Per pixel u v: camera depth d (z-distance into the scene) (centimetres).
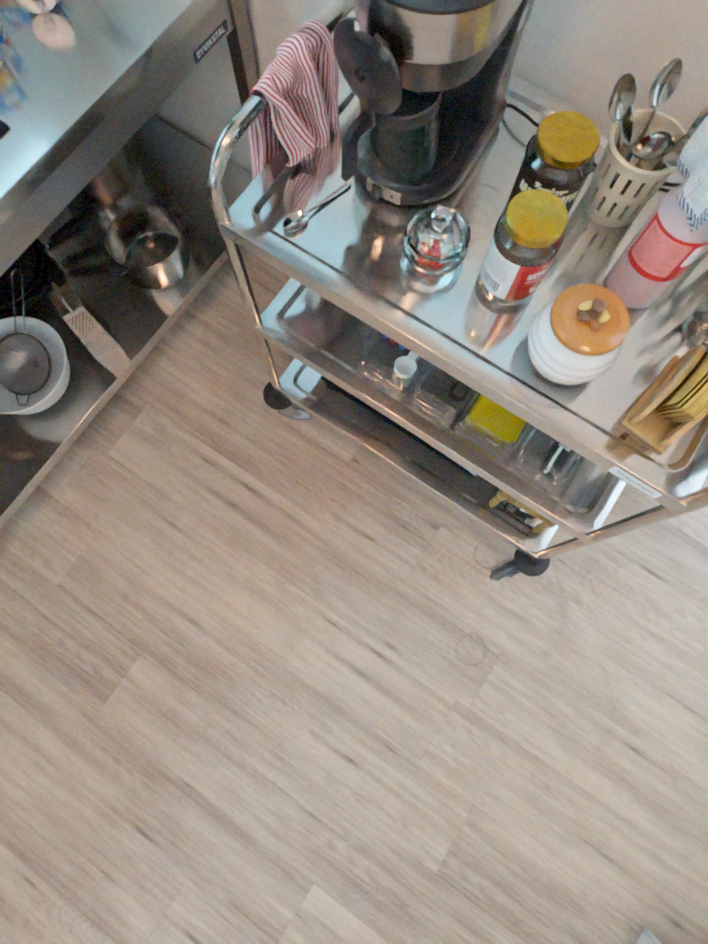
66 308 154.7
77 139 106.4
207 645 163.9
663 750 156.7
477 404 116.5
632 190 84.1
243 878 149.4
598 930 146.4
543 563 151.6
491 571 162.6
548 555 137.7
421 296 89.4
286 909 147.7
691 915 147.1
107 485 175.6
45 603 166.9
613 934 146.1
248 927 146.7
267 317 124.7
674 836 151.6
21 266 167.5
